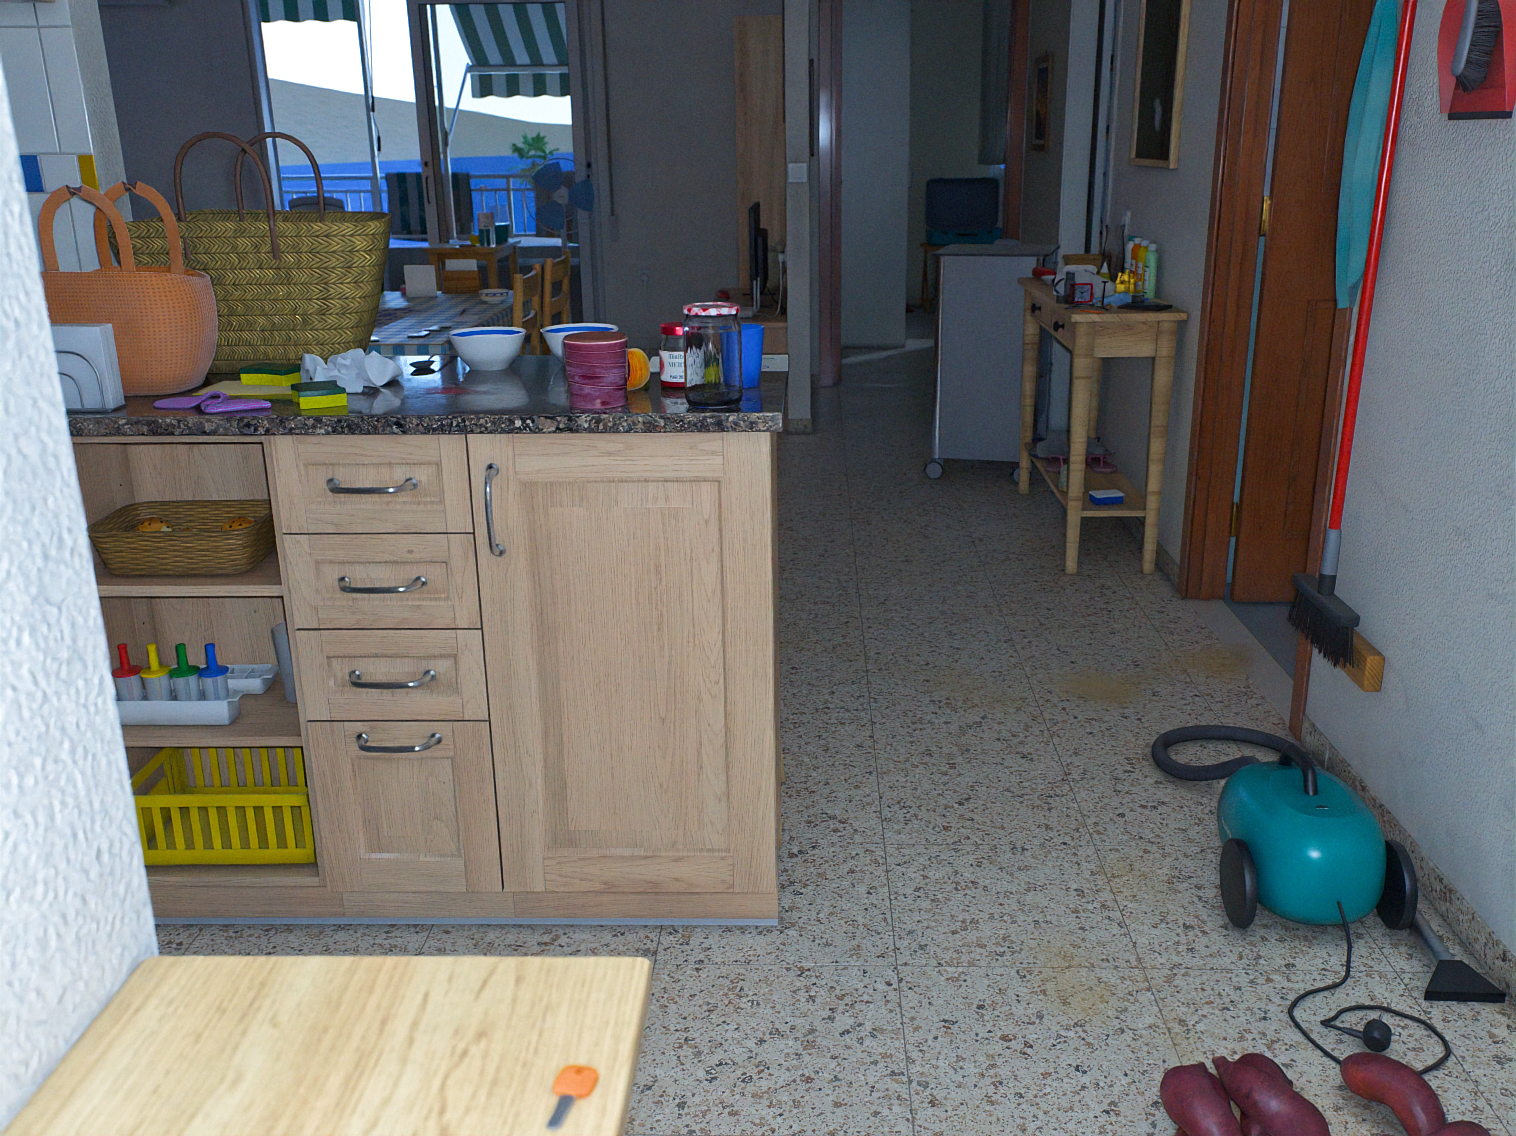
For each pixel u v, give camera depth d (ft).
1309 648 9.738
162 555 7.230
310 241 7.500
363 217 8.160
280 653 8.230
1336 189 11.657
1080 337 13.036
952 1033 6.806
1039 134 21.139
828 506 16.442
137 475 7.919
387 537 6.903
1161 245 13.914
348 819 7.403
